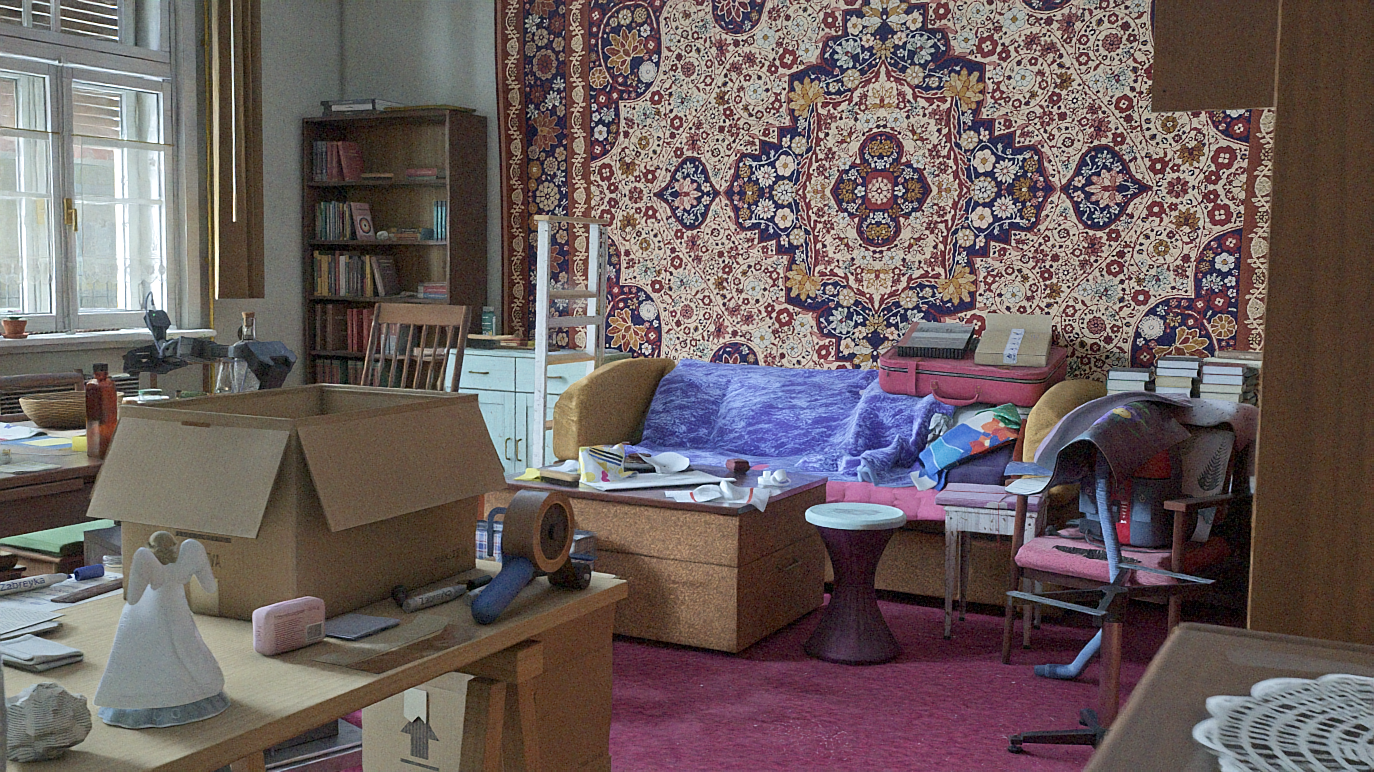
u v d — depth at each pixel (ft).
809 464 16.532
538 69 21.028
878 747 11.133
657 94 20.066
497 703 5.754
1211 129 16.472
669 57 19.933
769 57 19.171
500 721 5.781
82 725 4.006
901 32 18.209
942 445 15.737
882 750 11.065
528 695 5.961
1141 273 17.002
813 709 12.065
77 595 5.835
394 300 21.494
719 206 19.683
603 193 20.612
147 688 4.253
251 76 20.180
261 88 20.217
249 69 19.958
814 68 18.854
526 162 21.268
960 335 17.160
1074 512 15.275
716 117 19.595
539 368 17.898
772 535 14.105
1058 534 13.436
